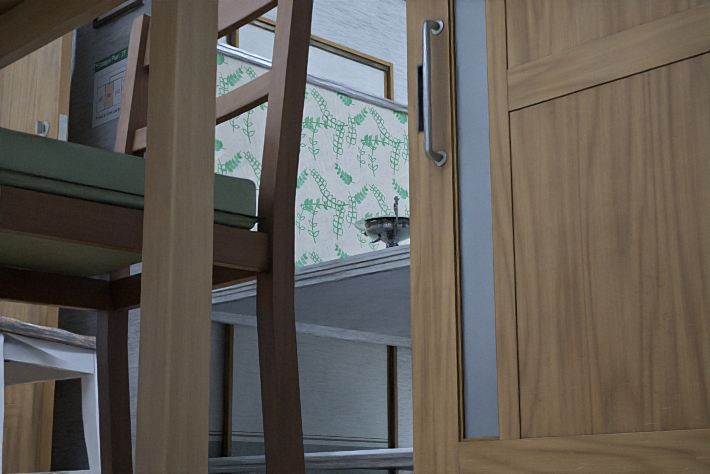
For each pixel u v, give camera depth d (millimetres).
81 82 3663
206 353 1098
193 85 1140
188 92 1134
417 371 2477
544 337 2258
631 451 2079
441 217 2495
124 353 1657
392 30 5418
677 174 2102
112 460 1616
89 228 1231
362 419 4896
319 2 5109
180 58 1134
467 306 2422
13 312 3104
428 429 2430
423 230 2527
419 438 2444
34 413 2946
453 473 2364
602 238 2197
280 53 1459
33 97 3211
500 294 2348
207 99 1149
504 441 2284
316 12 5086
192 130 1130
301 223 4753
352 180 5006
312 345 4769
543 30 2377
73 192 1229
